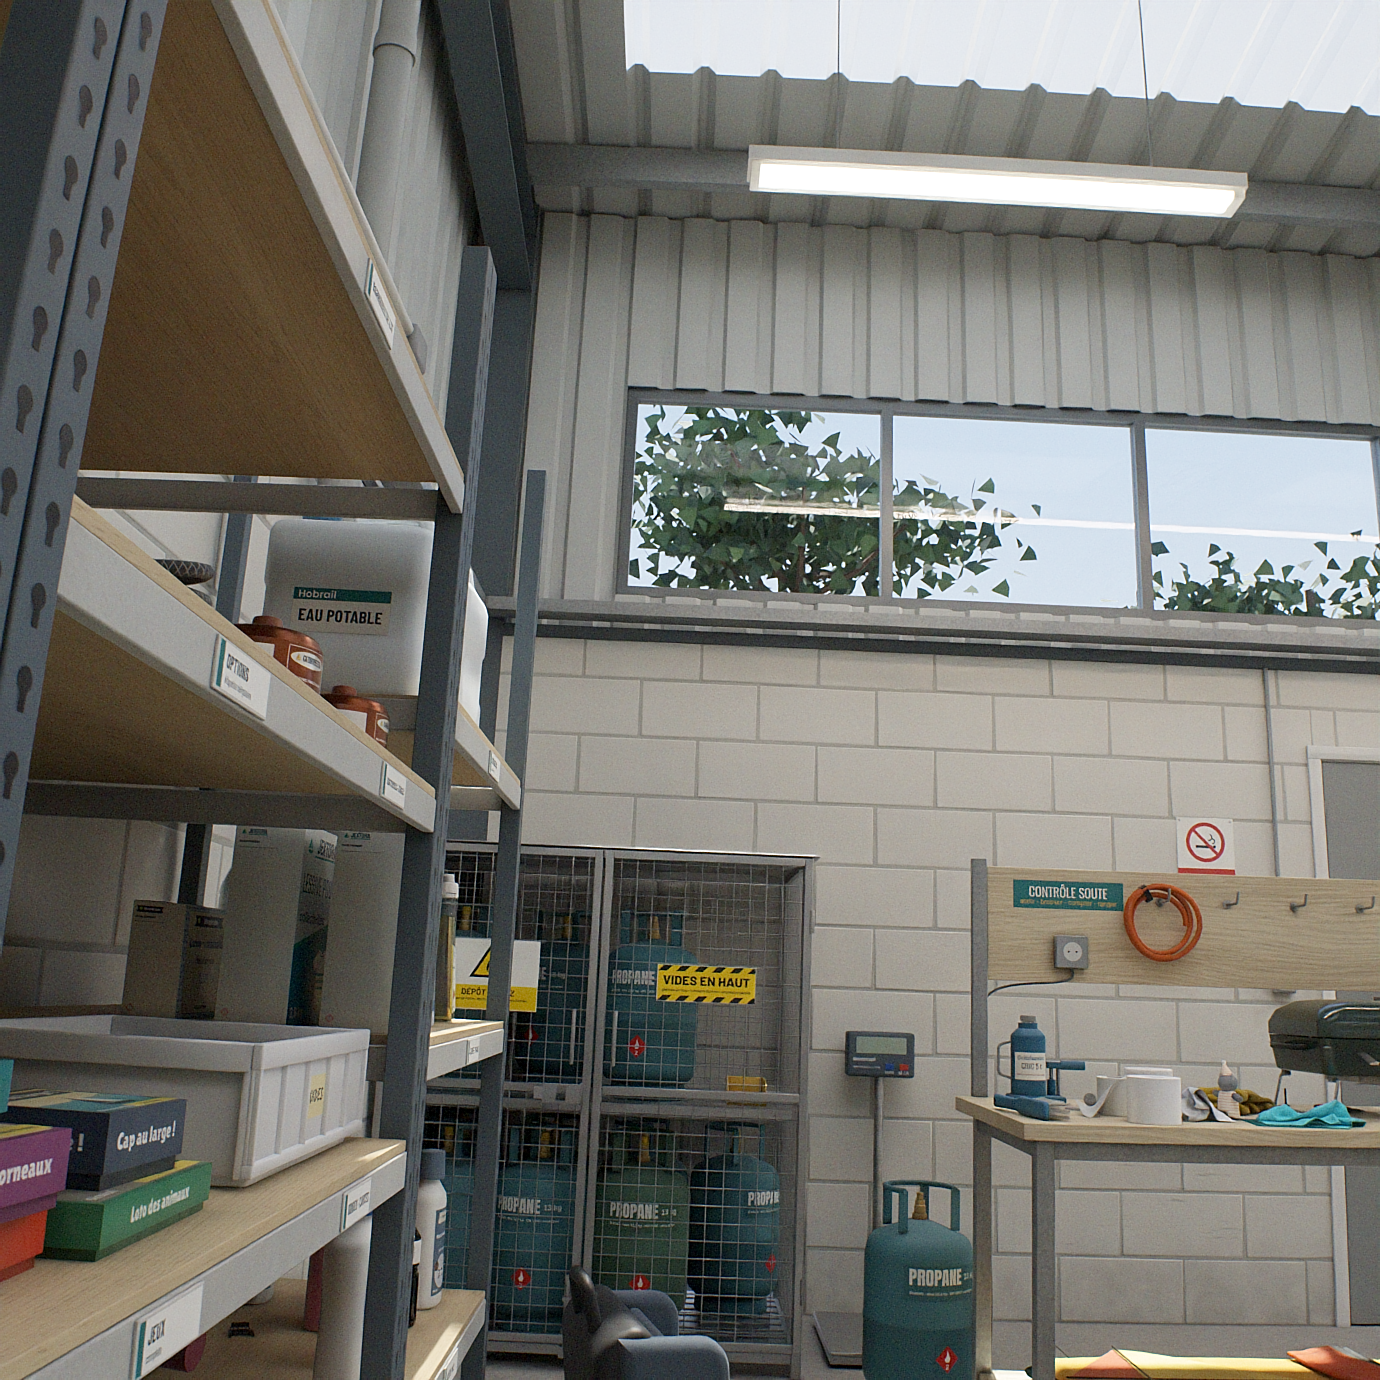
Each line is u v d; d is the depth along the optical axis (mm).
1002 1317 4361
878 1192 4370
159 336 1250
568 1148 3889
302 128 897
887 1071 4443
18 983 1729
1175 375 5264
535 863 4598
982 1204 3166
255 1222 913
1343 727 4867
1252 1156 2672
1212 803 4792
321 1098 1250
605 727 4842
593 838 4742
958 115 4890
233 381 1344
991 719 4863
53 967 1829
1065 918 3381
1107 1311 4366
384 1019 1550
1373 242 5358
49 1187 710
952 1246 3395
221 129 931
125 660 881
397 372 1225
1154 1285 4387
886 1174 4471
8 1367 558
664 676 4890
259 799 1527
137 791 1528
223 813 1523
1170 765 4826
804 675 4895
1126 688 4895
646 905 4687
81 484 1620
